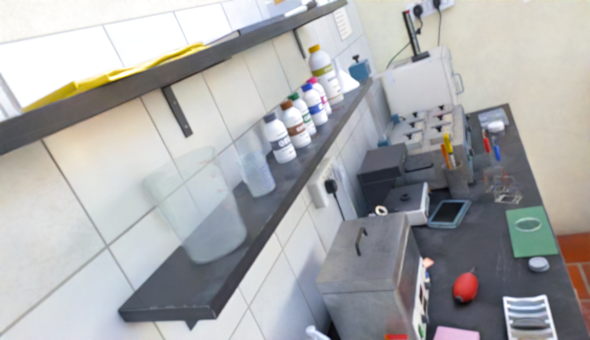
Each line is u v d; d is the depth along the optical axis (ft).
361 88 4.226
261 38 2.452
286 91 3.939
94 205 1.888
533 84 6.630
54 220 1.715
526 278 3.277
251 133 3.215
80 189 1.844
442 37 6.829
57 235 1.713
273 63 3.819
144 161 2.202
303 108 3.264
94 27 2.102
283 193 2.361
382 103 7.306
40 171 1.707
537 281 3.206
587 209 7.165
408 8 6.717
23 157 1.660
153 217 2.176
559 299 2.979
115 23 2.233
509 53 6.565
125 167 2.085
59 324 1.647
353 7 6.893
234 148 2.970
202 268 1.899
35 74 1.776
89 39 2.060
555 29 6.198
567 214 7.331
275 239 3.201
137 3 2.448
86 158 1.903
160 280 1.968
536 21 6.244
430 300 3.474
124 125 2.136
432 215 4.555
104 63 2.109
